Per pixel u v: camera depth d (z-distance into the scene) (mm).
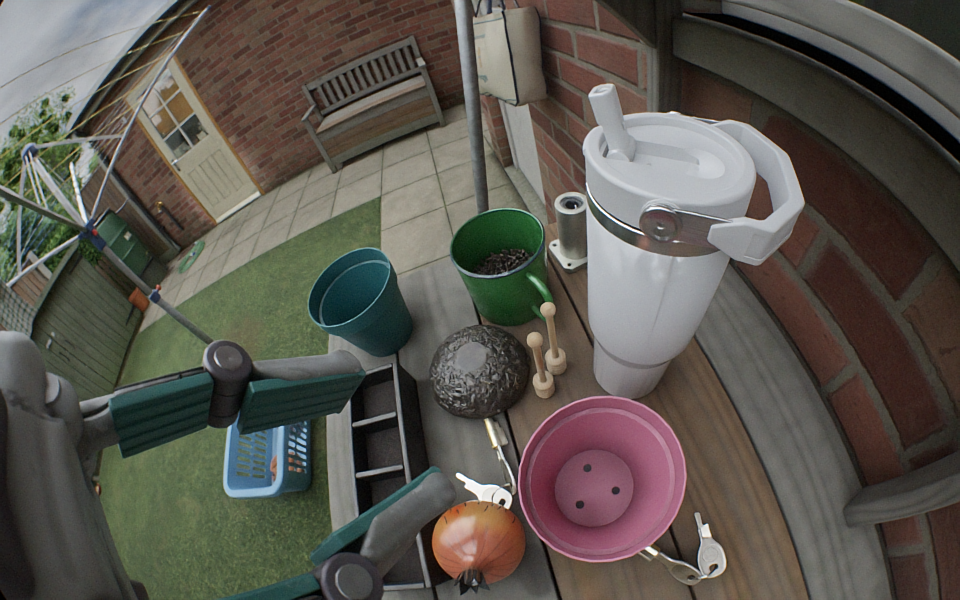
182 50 1728
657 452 203
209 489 1202
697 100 308
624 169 138
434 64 2764
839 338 202
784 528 170
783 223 90
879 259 139
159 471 1324
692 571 173
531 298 350
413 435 301
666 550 204
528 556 234
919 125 64
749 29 190
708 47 216
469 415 312
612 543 175
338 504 298
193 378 60
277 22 1980
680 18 228
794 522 169
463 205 1986
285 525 1048
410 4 2244
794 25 162
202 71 1993
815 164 183
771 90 174
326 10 2065
